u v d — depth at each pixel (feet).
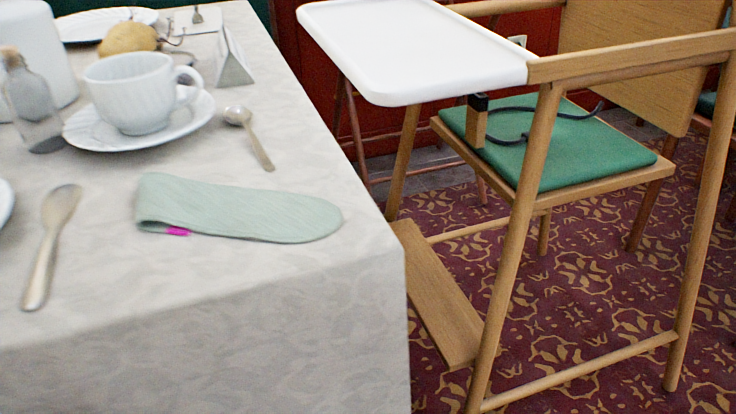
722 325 4.060
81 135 1.612
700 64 2.251
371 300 1.257
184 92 1.867
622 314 4.201
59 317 1.041
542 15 6.247
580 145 2.768
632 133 6.788
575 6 3.079
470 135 2.784
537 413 3.497
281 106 1.867
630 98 2.825
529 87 6.760
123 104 1.544
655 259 4.737
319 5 2.762
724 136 2.469
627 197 5.576
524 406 3.546
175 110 1.690
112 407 1.150
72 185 1.452
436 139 6.645
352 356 1.338
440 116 3.183
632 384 3.652
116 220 1.316
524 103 3.234
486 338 2.615
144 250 1.212
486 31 2.255
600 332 4.056
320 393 1.373
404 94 1.761
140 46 2.290
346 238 1.225
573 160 2.641
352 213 1.308
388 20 2.579
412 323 4.211
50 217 1.323
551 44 6.517
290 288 1.152
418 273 3.328
